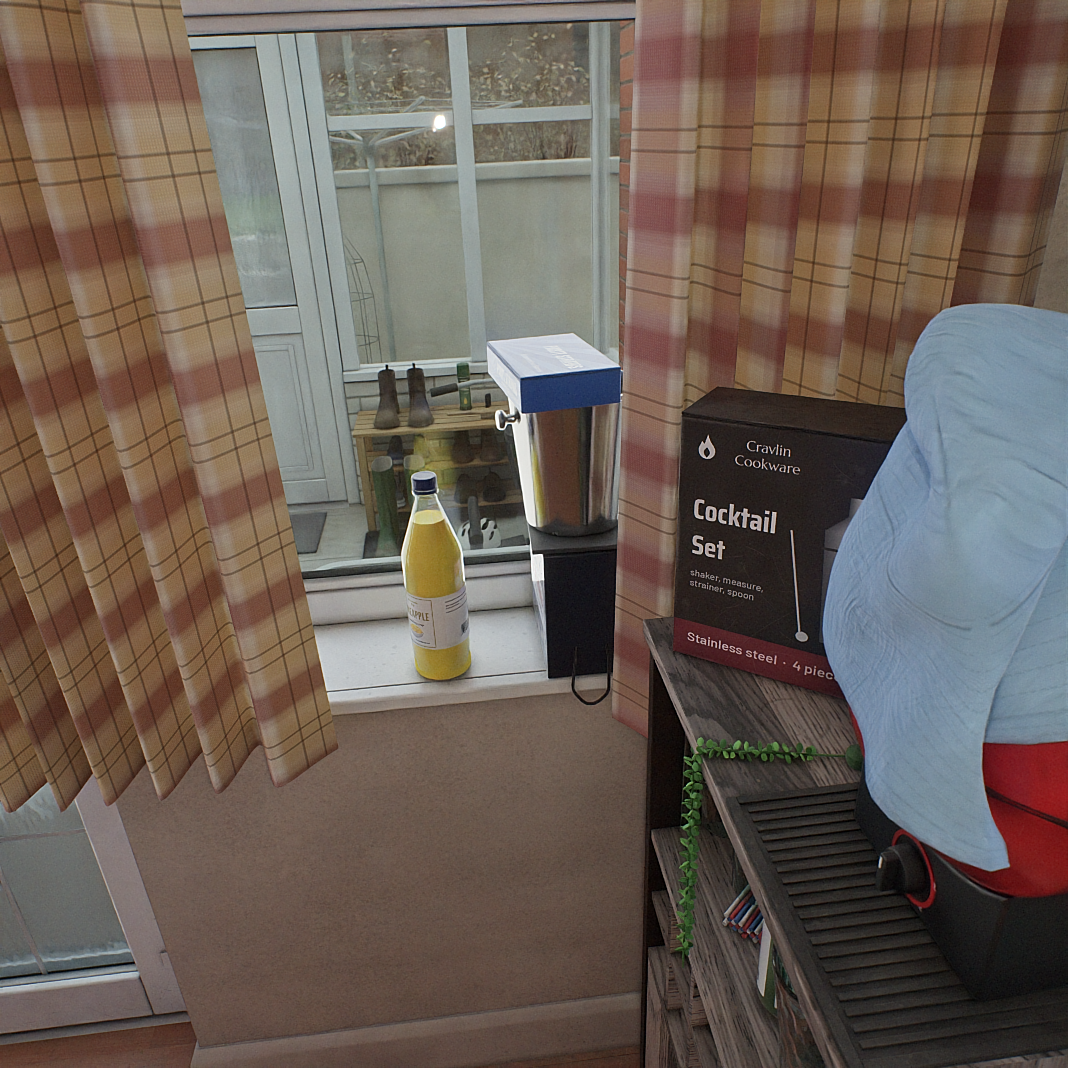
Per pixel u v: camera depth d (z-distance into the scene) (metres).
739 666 0.916
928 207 0.894
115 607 0.972
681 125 0.801
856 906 0.631
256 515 0.962
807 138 0.877
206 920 1.353
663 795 1.114
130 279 0.863
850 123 0.823
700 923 1.000
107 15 0.710
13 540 0.904
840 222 0.864
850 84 0.811
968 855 0.436
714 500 0.851
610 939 1.474
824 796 0.738
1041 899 0.510
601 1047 1.579
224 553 0.939
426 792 1.285
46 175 0.750
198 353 0.853
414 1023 1.508
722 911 1.014
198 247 0.831
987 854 0.433
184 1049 1.619
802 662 0.872
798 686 0.887
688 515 0.875
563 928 1.449
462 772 1.276
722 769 0.779
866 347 0.951
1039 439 0.410
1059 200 0.994
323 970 1.432
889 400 1.004
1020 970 0.539
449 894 1.385
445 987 1.483
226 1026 1.467
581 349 1.085
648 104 0.828
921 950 0.599
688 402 1.004
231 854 1.298
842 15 0.798
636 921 1.461
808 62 0.780
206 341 0.859
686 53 0.771
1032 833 0.451
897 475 0.517
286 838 1.296
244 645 0.996
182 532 0.977
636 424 0.980
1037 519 0.400
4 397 0.882
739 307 0.879
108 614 0.963
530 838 1.350
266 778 1.241
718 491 0.845
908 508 0.501
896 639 0.497
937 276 0.904
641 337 0.931
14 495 0.900
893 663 0.507
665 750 1.080
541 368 1.008
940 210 0.882
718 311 0.907
